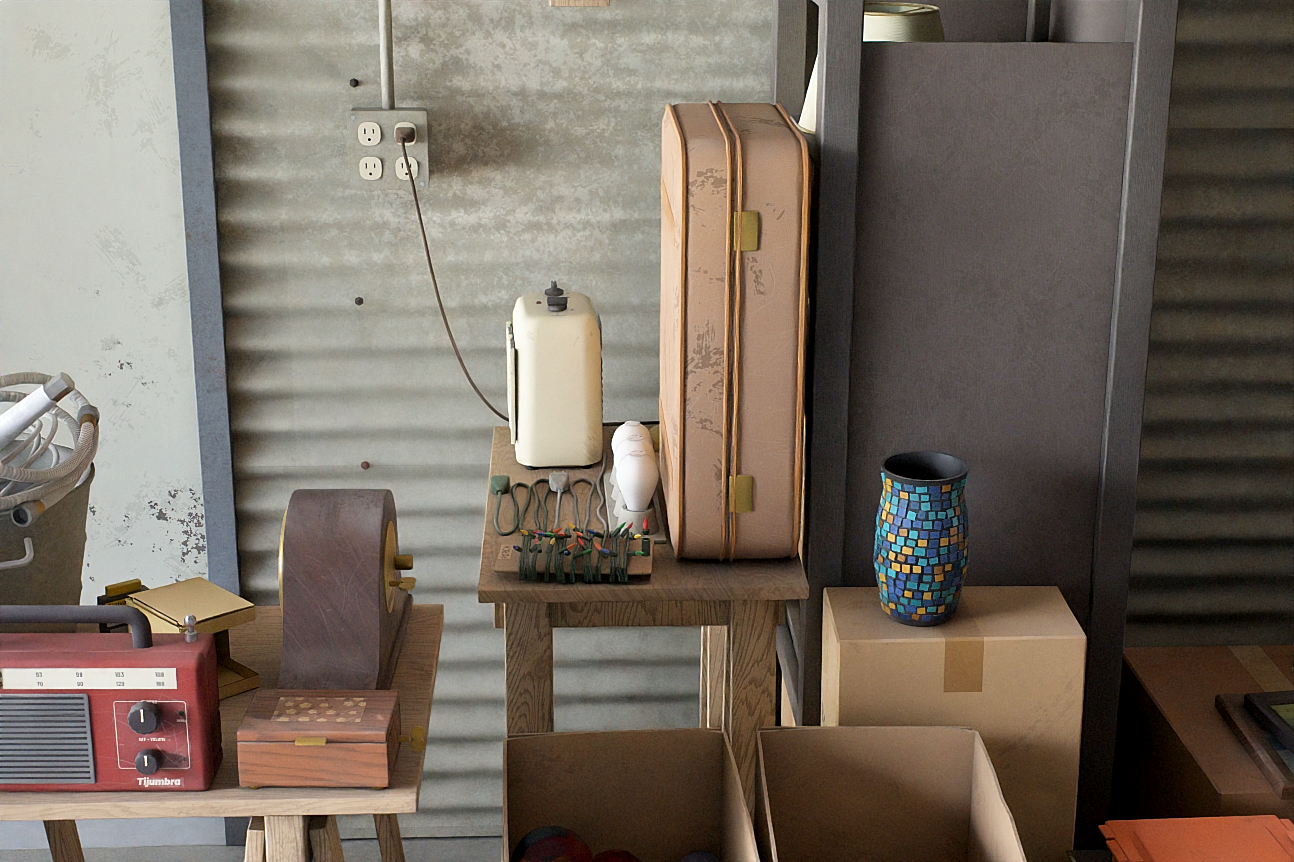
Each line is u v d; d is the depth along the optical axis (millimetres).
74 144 3183
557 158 3082
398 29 3002
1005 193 2480
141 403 3321
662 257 2756
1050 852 2551
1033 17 2947
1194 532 3317
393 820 2484
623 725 3374
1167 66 2425
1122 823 2341
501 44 3014
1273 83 3088
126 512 3378
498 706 3369
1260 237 3182
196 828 3449
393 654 2268
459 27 3009
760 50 3044
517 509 2770
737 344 2463
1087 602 2657
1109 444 2573
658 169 3084
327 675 2141
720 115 2605
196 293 3095
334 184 3077
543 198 3104
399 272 3128
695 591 2520
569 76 3036
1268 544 3344
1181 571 3337
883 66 2423
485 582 2529
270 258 3096
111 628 2319
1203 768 2624
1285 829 2329
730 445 2507
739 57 3053
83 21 3125
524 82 3031
